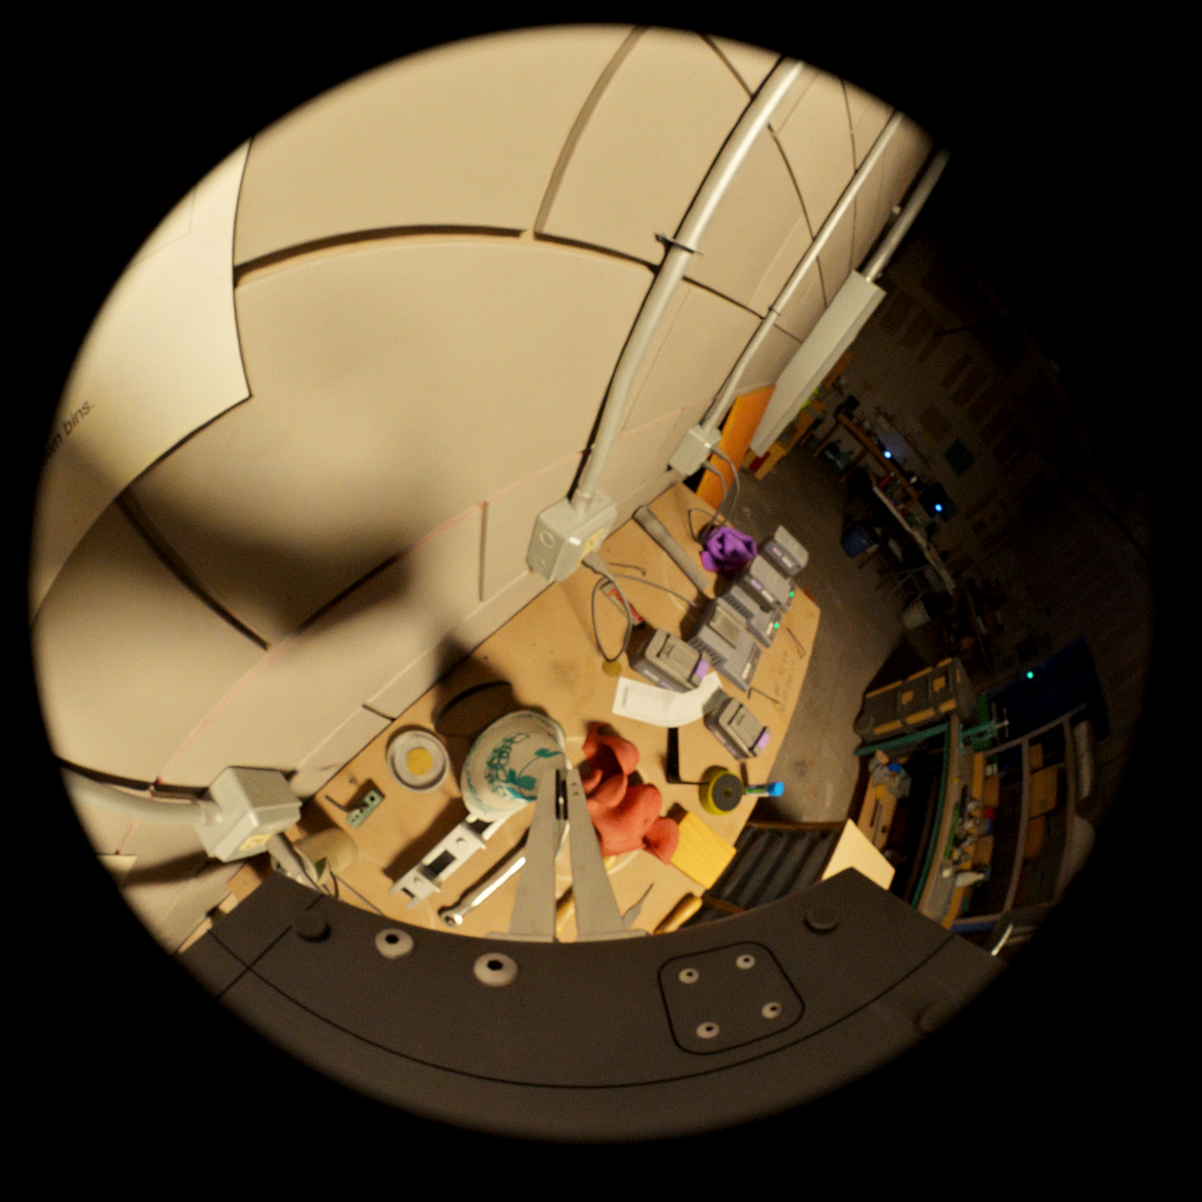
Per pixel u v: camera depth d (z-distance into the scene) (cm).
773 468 325.6
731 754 56.1
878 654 236.1
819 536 294.5
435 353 12.0
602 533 42.5
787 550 73.7
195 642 8.1
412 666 36.4
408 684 39.0
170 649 6.5
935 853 57.3
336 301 6.2
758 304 34.3
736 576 75.0
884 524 413.4
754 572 66.9
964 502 311.6
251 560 10.2
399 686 36.8
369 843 30.9
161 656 5.9
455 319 11.1
